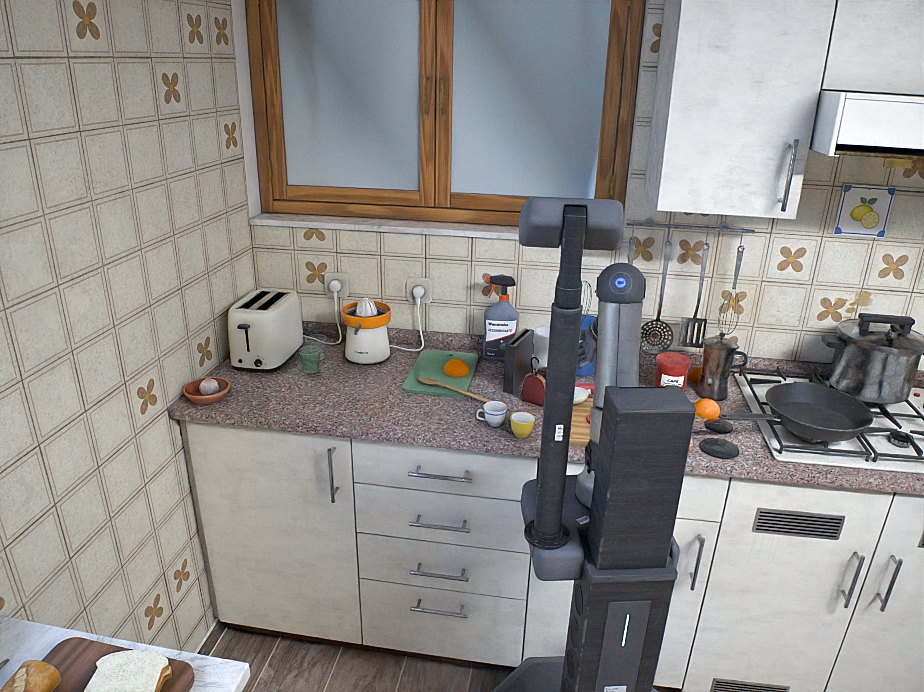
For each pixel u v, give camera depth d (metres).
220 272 2.050
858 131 1.402
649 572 1.245
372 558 1.928
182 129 1.774
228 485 1.911
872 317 1.824
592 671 1.334
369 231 2.162
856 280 1.973
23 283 1.276
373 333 2.079
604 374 1.336
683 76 1.527
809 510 1.645
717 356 1.881
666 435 1.141
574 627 1.367
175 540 1.906
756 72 1.499
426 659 2.151
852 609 1.737
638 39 1.904
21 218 1.256
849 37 1.439
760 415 1.636
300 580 2.008
